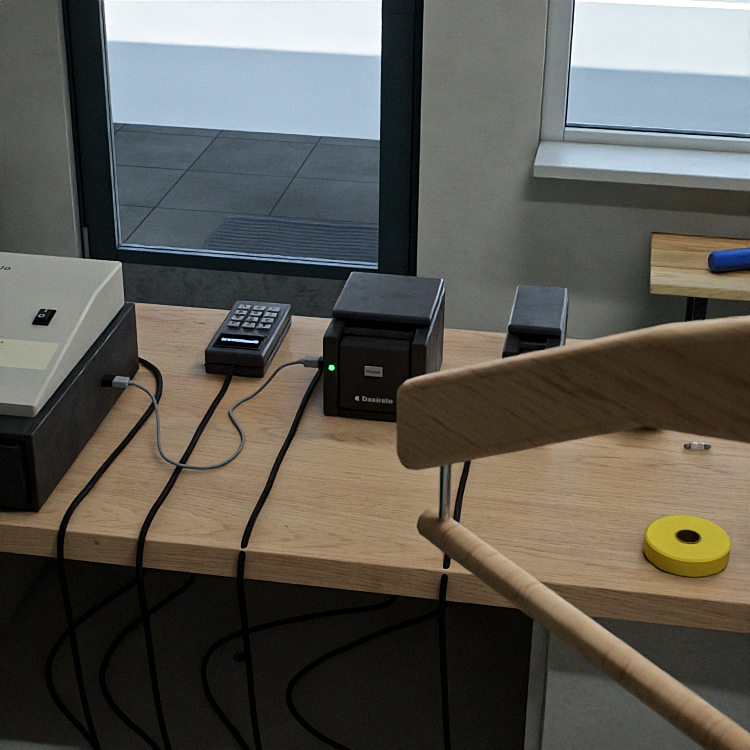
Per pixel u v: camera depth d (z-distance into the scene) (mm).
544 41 3658
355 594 2238
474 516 1666
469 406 427
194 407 1888
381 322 1971
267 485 1706
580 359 381
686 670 1609
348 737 1951
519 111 3747
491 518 1663
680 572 1562
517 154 3797
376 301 1883
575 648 417
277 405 1896
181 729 1962
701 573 1561
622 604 1550
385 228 3997
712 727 380
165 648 2115
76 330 1754
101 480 1726
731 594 1537
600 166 3638
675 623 1549
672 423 358
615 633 1603
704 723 381
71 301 1795
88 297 1801
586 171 3631
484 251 3930
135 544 1623
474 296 3992
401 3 3723
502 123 3768
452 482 1731
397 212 3971
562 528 1646
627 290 3909
